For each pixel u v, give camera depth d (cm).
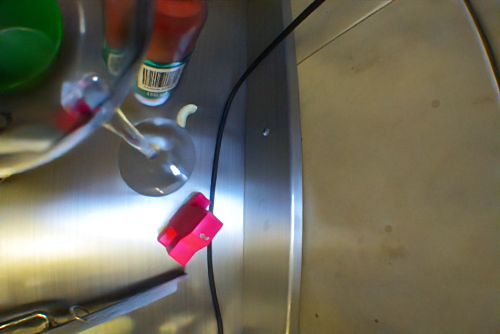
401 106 9.8
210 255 18.8
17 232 10.8
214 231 11.6
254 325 17.9
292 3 19.1
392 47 10.1
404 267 8.8
